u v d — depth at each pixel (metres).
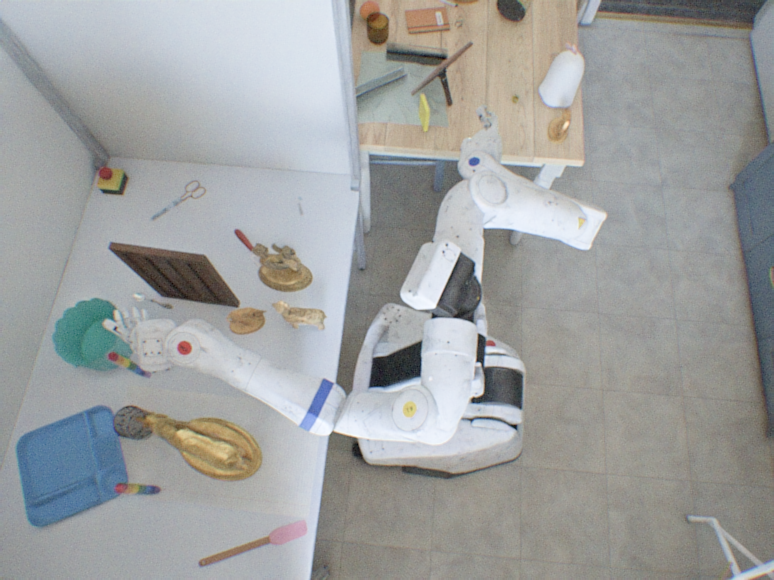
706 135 2.665
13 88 1.388
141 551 1.391
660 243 2.460
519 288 2.389
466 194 1.110
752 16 2.940
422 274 0.982
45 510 1.425
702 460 2.128
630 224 2.495
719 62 2.827
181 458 1.472
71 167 1.660
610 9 2.960
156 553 1.390
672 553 2.012
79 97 1.539
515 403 1.762
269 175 1.784
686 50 2.856
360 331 2.325
